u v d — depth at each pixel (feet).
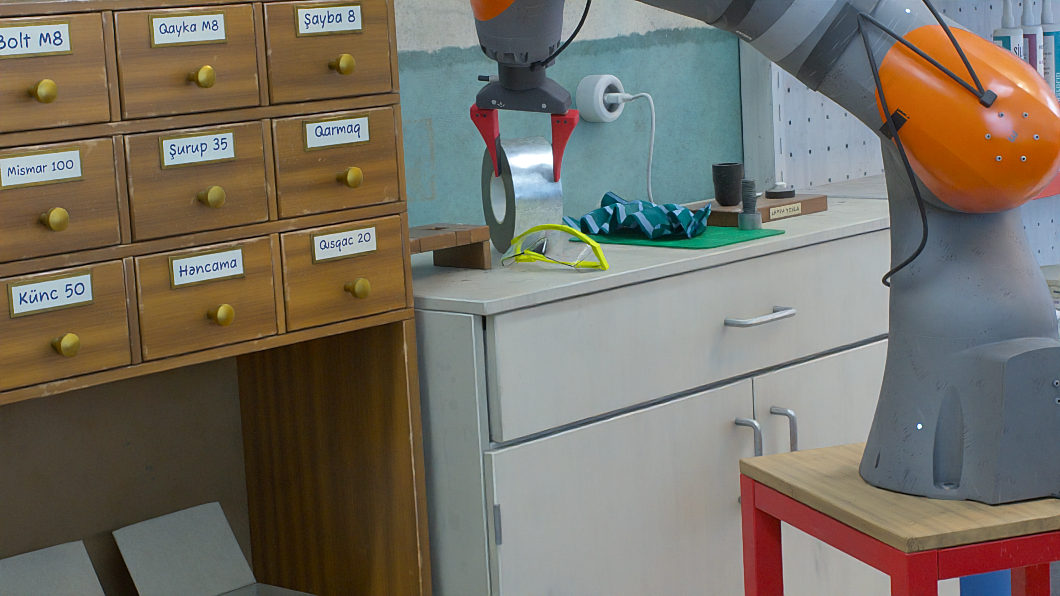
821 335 8.810
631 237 8.768
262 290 6.888
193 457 7.959
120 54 6.413
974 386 6.732
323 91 7.025
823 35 6.606
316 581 7.940
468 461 7.463
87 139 6.371
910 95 6.551
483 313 7.296
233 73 6.739
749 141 10.343
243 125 6.784
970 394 6.743
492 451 7.402
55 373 6.314
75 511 7.578
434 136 8.817
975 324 6.751
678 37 9.964
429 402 7.558
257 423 8.043
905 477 6.846
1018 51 11.266
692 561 8.262
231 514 8.114
